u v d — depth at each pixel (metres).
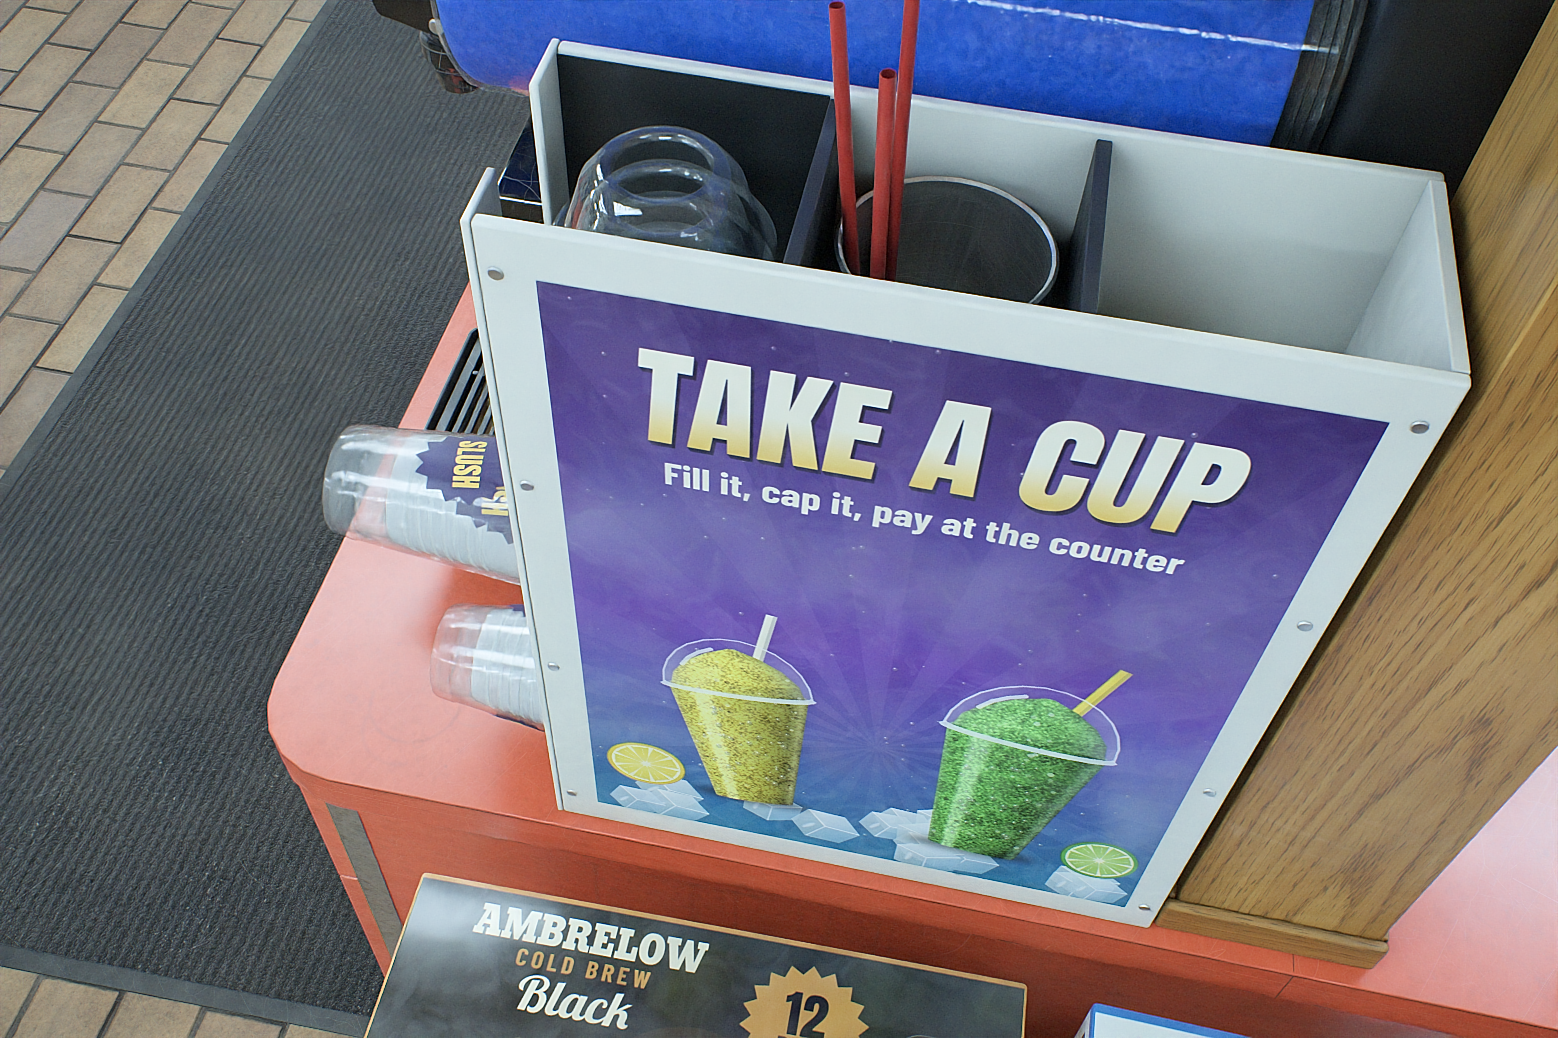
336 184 2.678
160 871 1.848
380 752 0.992
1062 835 0.863
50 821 1.884
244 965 1.778
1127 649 0.710
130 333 2.424
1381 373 0.548
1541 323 0.529
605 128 0.680
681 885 1.048
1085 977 1.034
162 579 2.123
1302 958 0.929
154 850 1.865
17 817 1.886
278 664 2.042
